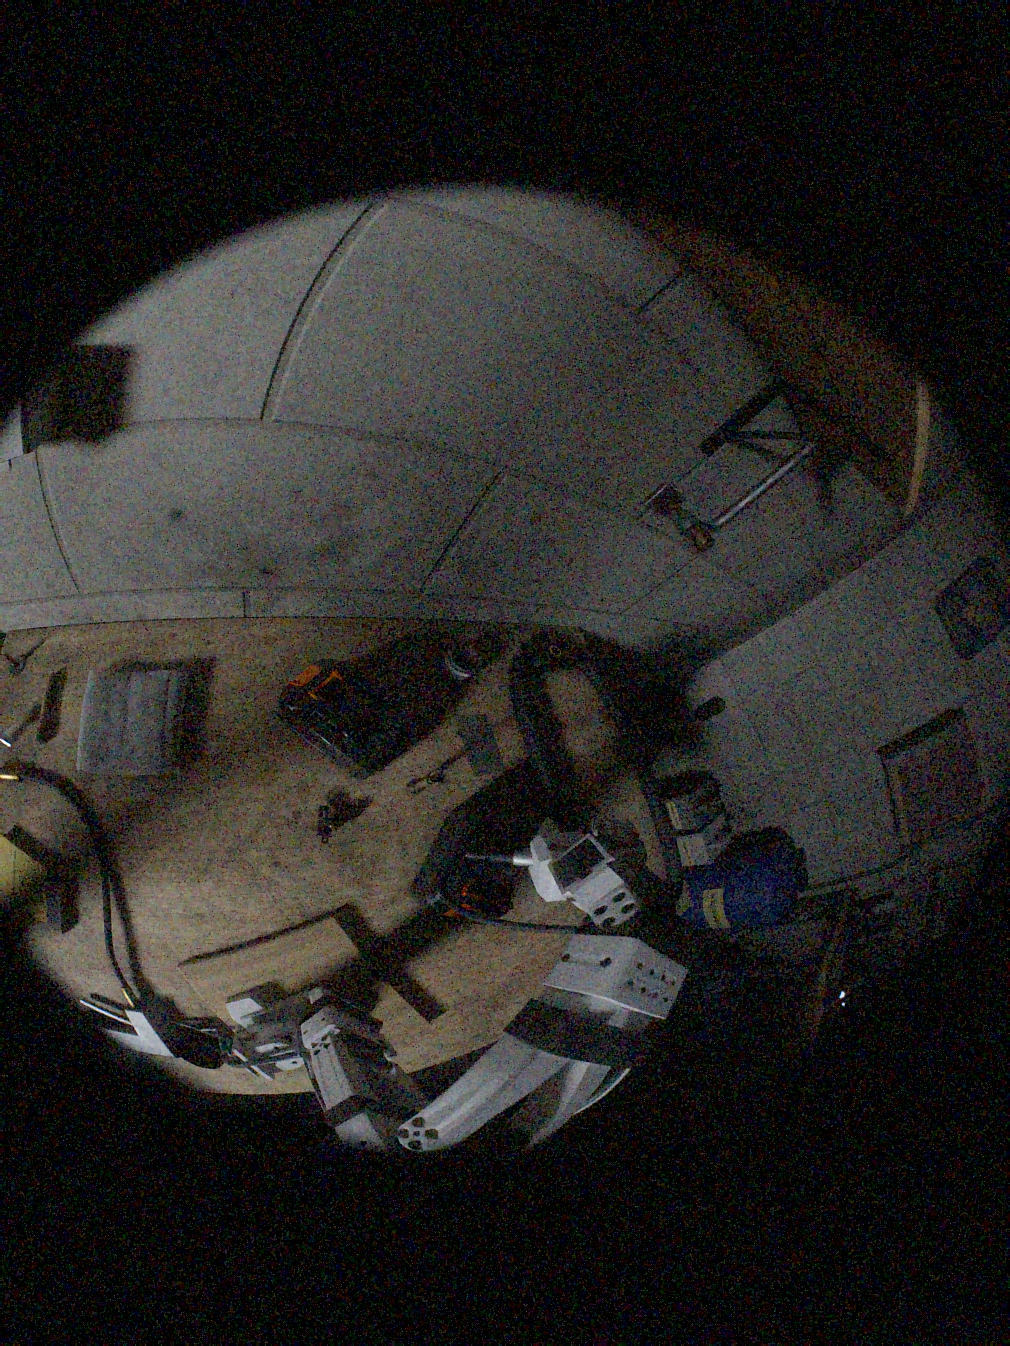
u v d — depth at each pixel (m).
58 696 0.184
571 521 0.361
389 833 0.308
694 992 0.808
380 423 0.199
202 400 0.122
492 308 0.121
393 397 0.180
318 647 0.377
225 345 0.092
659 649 0.950
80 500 0.125
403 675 0.412
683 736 1.526
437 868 0.269
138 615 0.270
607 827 0.208
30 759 0.137
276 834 0.257
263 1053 0.076
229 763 0.268
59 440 0.068
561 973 0.090
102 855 0.147
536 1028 0.065
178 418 0.124
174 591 0.269
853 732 0.841
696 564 0.521
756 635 1.211
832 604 0.907
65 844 0.128
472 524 0.332
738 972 0.633
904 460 0.086
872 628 0.767
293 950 0.192
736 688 1.301
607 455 0.274
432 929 0.267
